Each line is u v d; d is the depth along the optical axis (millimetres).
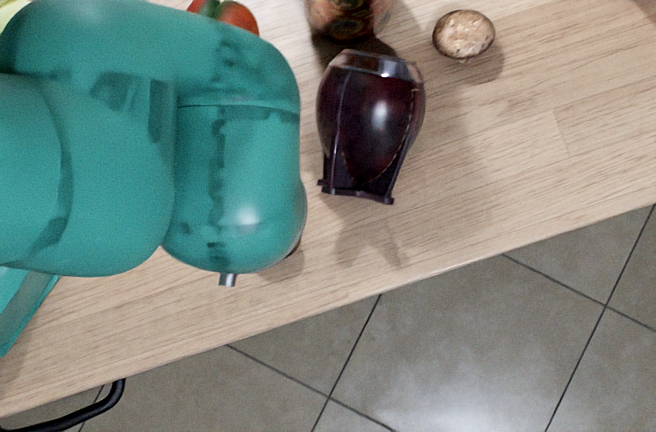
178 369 1757
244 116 532
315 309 868
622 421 1743
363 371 1754
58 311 869
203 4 836
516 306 1762
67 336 867
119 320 868
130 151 456
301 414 1748
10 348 867
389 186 822
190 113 534
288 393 1751
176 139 494
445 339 1758
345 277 870
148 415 1750
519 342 1756
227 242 524
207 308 868
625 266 1768
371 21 832
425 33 889
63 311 869
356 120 802
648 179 876
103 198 446
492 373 1752
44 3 464
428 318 1761
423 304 1764
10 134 410
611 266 1767
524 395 1748
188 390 1753
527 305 1762
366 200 876
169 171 479
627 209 874
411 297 1765
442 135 881
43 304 870
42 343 867
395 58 809
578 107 882
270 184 527
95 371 864
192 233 524
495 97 883
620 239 1772
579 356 1754
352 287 869
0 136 406
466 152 879
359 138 806
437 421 1745
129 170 456
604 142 879
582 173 877
